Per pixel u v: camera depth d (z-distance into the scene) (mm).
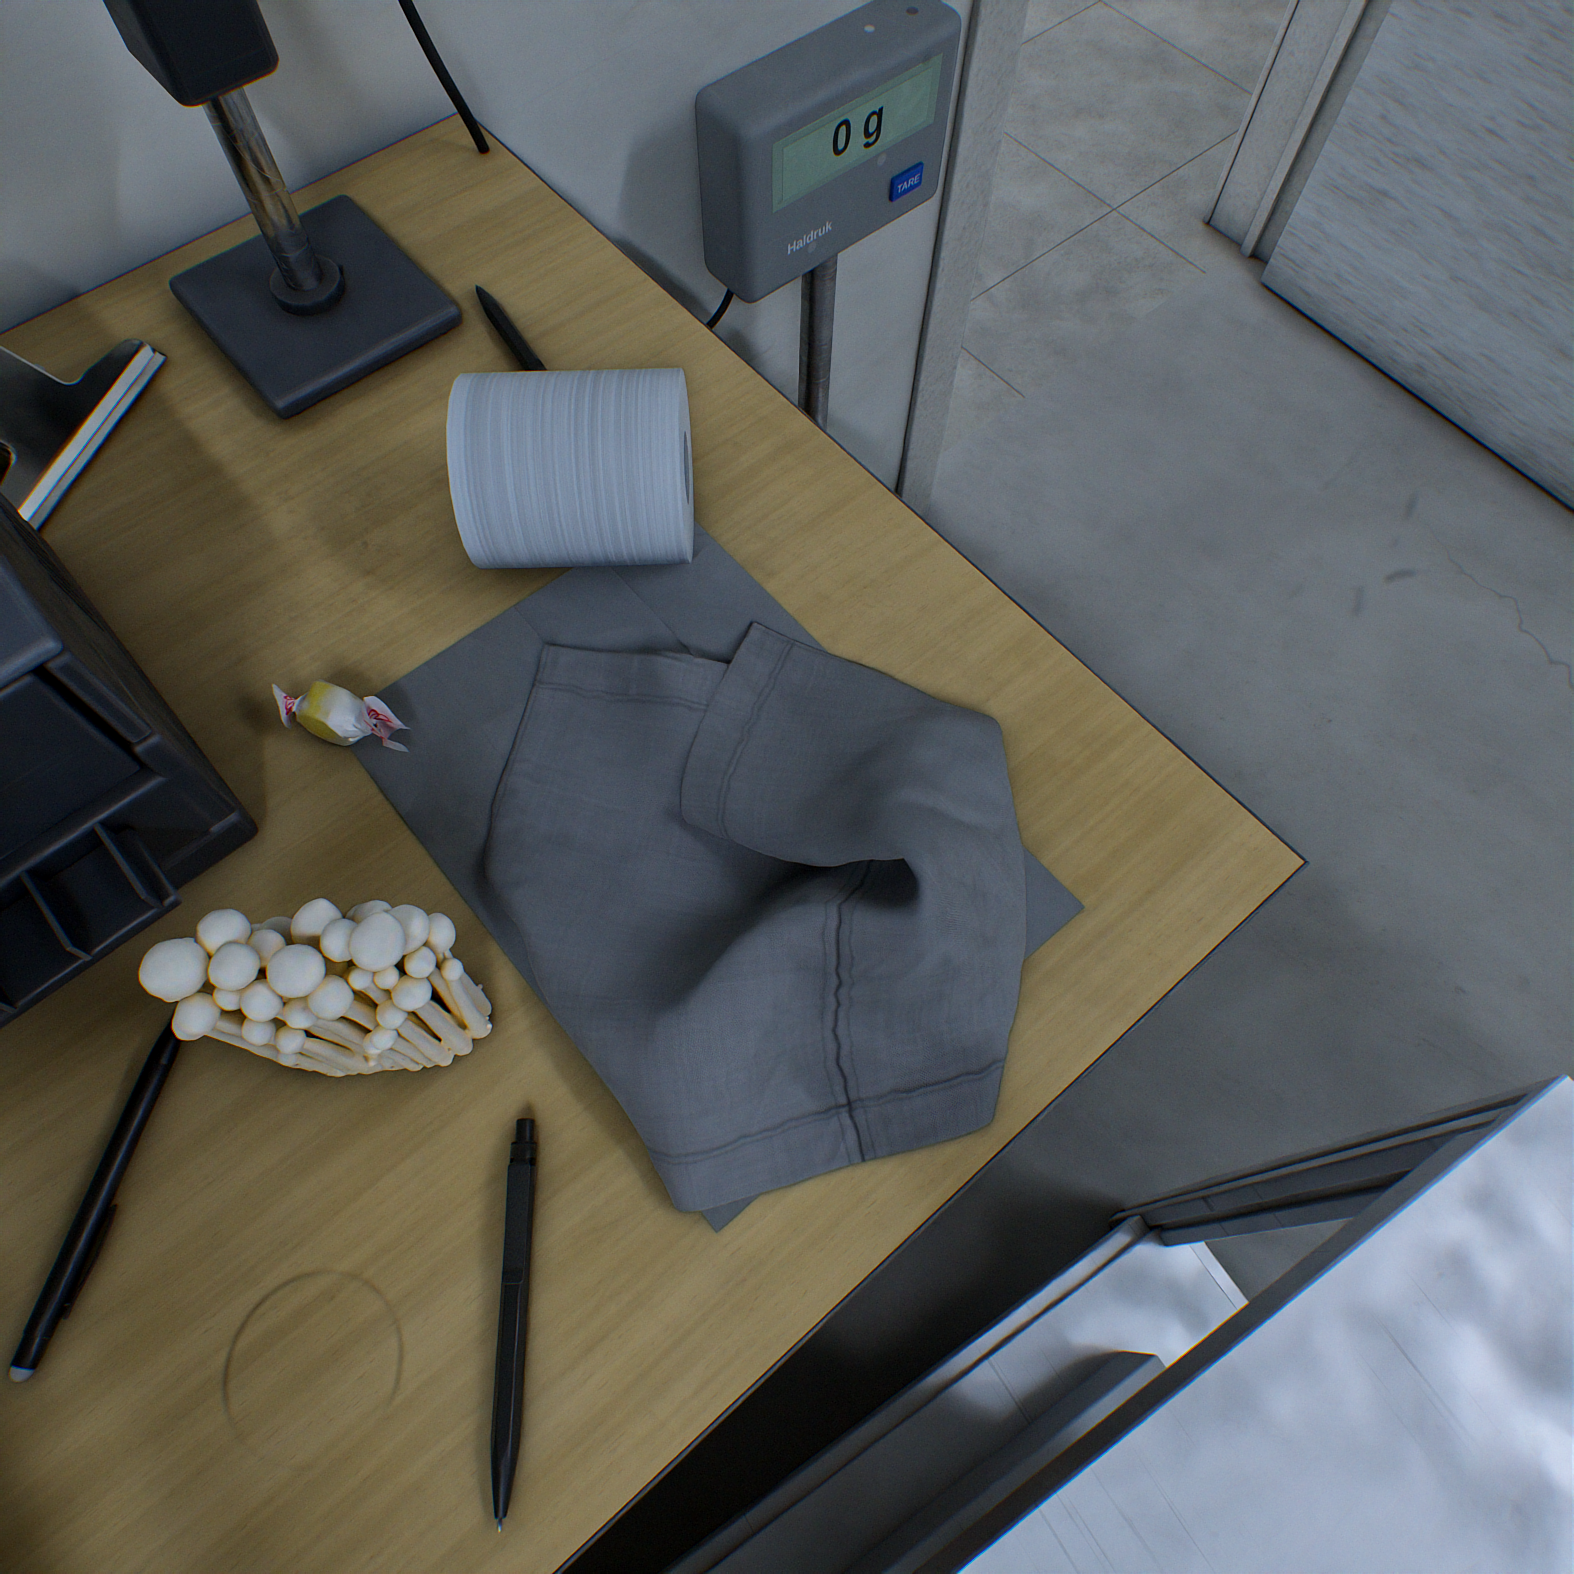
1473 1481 491
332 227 654
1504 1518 485
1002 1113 452
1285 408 1783
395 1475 397
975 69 1030
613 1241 430
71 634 391
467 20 701
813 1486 1026
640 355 633
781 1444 1160
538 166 811
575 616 555
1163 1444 497
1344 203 1702
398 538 577
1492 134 1486
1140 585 1633
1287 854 501
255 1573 384
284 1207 436
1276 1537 482
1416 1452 496
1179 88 2136
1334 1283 526
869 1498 1013
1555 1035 1347
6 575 365
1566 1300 523
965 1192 1268
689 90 851
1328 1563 478
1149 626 1602
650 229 924
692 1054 425
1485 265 1587
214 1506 393
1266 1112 1307
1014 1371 1057
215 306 626
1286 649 1585
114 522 581
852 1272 426
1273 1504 487
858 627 553
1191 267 1923
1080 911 489
